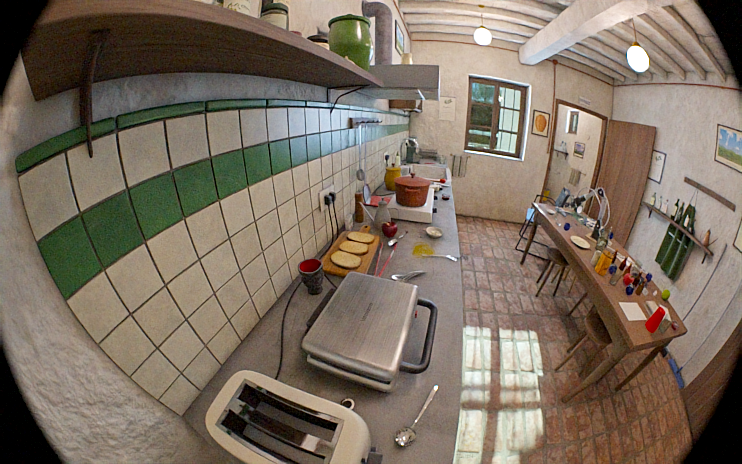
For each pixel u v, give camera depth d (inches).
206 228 15.74
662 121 32.85
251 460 5.91
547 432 25.42
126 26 2.30
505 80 97.16
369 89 38.13
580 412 25.70
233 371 16.75
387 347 16.77
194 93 12.08
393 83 35.10
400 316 19.91
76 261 4.48
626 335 18.96
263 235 23.53
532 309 64.08
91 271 5.57
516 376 42.94
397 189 48.51
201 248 15.33
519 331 56.72
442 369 18.60
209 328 15.90
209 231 16.10
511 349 51.33
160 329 10.68
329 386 17.09
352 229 45.68
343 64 18.79
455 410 14.38
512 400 36.90
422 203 48.52
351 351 16.37
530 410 32.78
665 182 37.72
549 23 46.16
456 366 18.72
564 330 52.32
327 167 36.56
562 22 37.50
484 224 127.23
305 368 18.66
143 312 9.40
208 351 15.39
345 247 36.81
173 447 7.62
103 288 6.38
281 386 10.73
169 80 9.47
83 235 5.11
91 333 4.65
